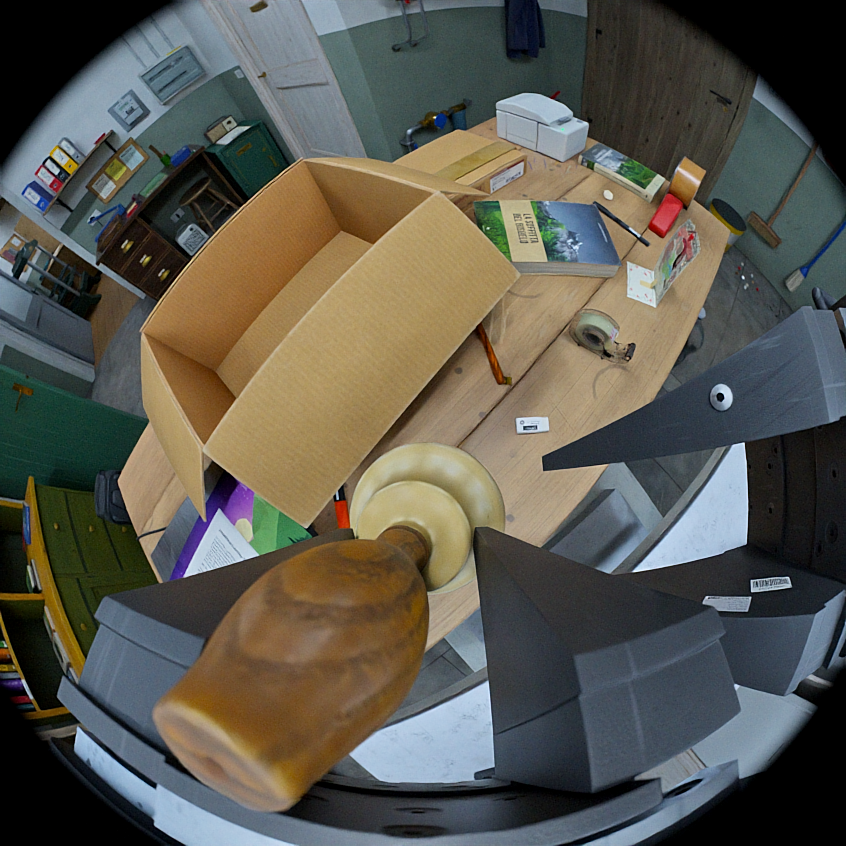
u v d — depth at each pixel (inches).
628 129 46.37
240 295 18.98
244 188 71.17
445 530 4.28
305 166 15.42
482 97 44.74
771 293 42.63
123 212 51.20
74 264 84.51
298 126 56.30
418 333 12.74
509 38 28.32
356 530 4.61
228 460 11.42
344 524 16.53
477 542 4.28
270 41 25.25
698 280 16.12
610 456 3.09
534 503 15.62
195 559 15.40
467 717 12.09
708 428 2.09
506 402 17.01
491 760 10.96
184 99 38.73
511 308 18.13
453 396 17.61
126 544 49.35
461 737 11.77
